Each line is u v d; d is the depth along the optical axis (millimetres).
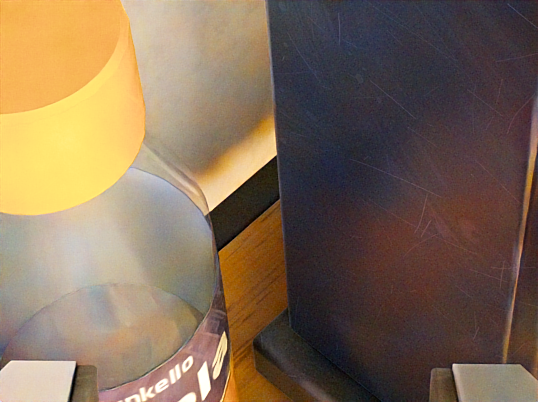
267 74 493
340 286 369
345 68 302
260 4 466
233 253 462
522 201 282
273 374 416
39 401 129
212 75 468
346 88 307
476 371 131
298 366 407
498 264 303
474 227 301
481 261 308
